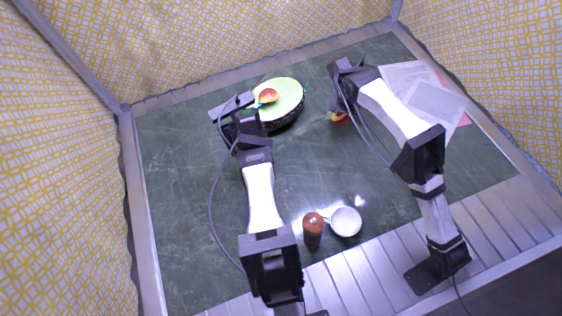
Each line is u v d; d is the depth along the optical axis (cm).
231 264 87.2
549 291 156.2
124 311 76.3
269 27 116.5
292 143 106.3
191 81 124.3
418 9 121.1
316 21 123.2
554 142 87.8
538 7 77.5
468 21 100.2
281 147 105.8
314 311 79.7
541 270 161.5
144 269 88.5
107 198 90.8
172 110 118.2
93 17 90.4
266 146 64.8
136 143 113.3
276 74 123.7
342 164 100.7
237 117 65.9
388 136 104.8
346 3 120.4
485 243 84.9
